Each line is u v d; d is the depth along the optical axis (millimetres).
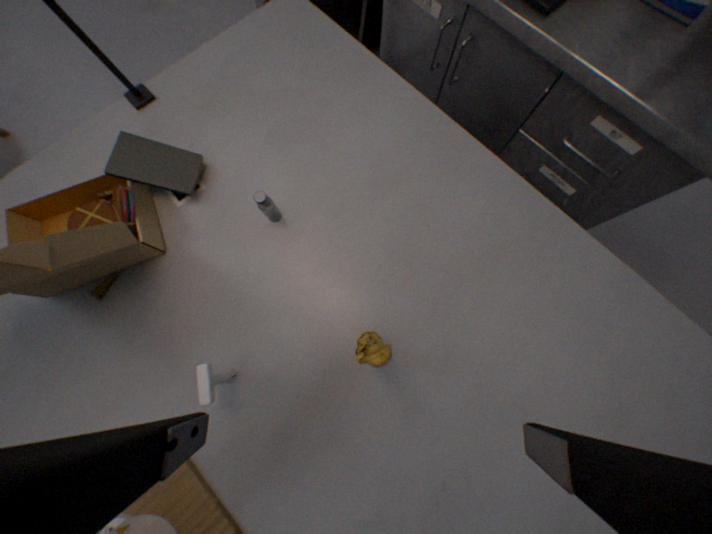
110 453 55
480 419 538
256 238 625
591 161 696
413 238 626
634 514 52
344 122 698
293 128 693
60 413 539
